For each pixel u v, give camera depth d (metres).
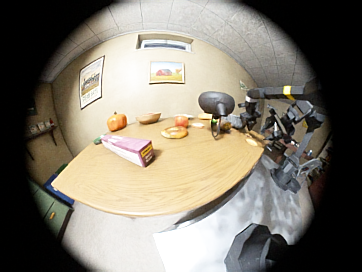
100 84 0.287
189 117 0.618
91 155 0.148
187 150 0.192
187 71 0.559
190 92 0.714
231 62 0.473
